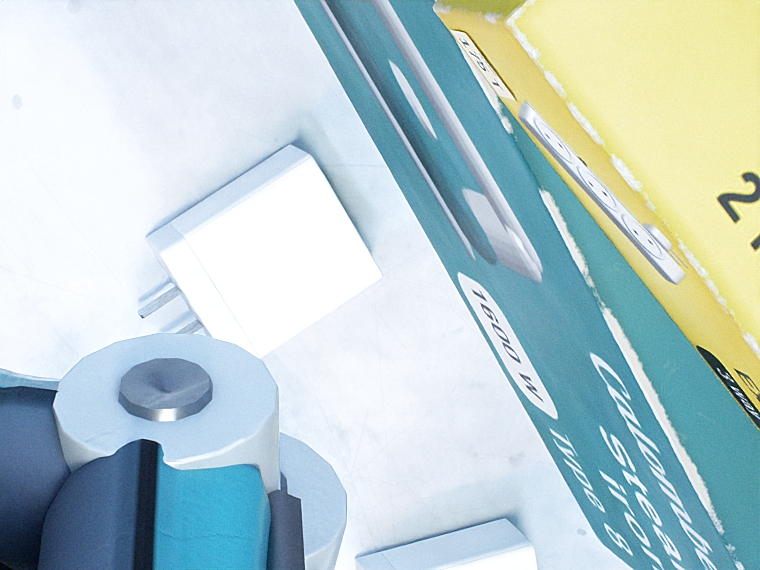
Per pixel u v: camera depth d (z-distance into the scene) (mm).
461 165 473
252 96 549
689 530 483
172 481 66
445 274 580
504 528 593
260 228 528
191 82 542
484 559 574
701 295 395
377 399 581
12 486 69
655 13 368
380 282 573
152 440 68
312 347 571
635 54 368
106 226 543
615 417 483
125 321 551
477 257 522
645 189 376
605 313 432
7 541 70
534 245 454
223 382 71
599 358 461
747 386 422
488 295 540
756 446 453
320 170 531
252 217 527
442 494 595
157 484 66
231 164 551
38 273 540
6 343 541
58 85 530
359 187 565
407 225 572
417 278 577
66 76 530
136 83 537
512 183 439
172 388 70
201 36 540
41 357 545
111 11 530
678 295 411
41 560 66
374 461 585
